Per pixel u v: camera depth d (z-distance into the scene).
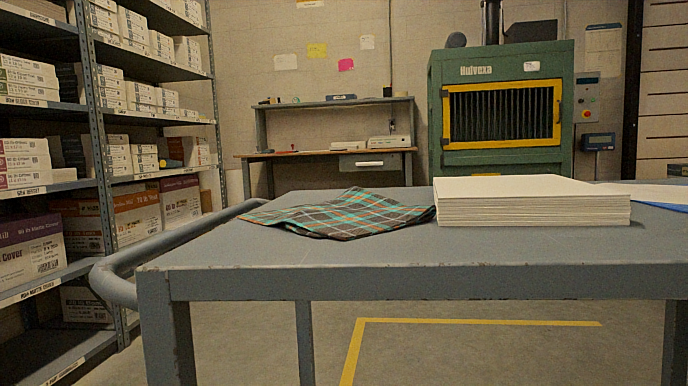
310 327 0.991
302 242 0.445
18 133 1.968
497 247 0.390
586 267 0.336
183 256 0.408
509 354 1.737
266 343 1.930
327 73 3.598
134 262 0.479
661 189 0.702
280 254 0.400
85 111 1.738
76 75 1.857
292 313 2.264
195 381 0.418
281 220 0.515
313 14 3.546
